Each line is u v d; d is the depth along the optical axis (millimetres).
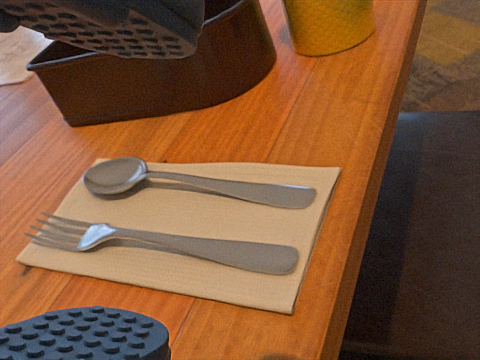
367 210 265
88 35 76
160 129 386
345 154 285
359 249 251
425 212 576
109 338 80
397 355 474
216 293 230
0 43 804
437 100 1482
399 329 476
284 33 452
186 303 236
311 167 278
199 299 235
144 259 265
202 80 370
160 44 79
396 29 384
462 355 441
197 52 355
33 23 71
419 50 1745
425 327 468
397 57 351
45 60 426
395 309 492
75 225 312
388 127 310
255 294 222
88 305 257
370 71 348
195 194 295
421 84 1576
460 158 626
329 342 205
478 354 436
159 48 81
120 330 84
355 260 243
